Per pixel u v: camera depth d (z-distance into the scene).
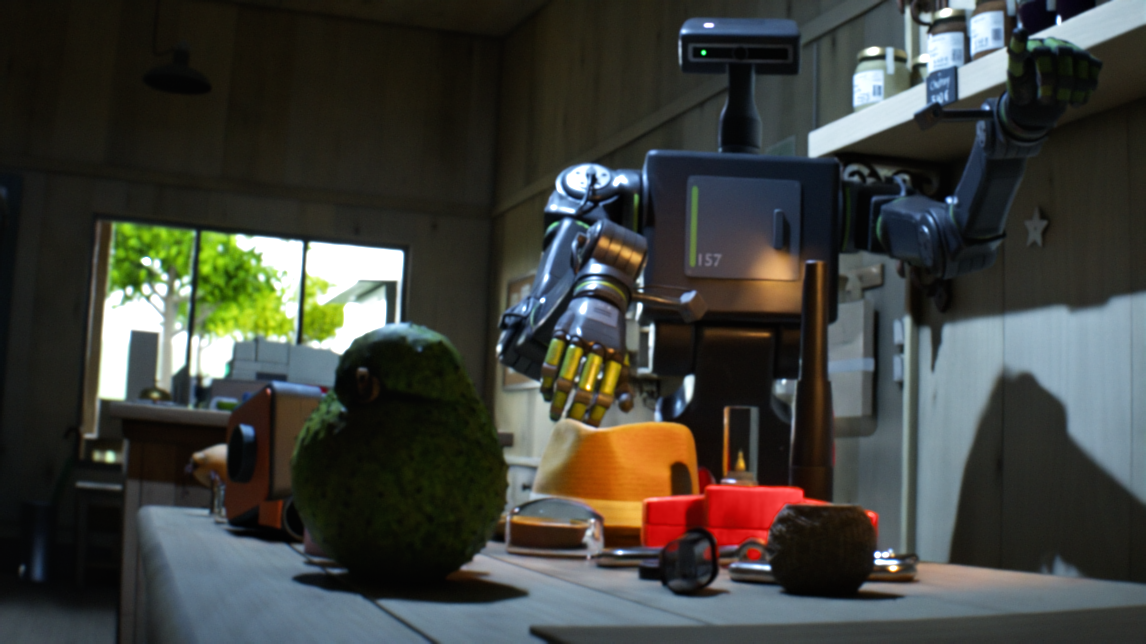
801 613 0.777
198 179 8.262
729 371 2.140
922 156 2.462
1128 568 1.926
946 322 2.462
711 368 2.137
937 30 2.207
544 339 1.783
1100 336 2.063
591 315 1.545
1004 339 2.292
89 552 7.587
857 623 0.687
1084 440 2.064
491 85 9.058
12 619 5.726
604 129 7.020
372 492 0.821
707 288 2.102
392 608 0.707
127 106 8.206
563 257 2.003
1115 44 1.785
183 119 8.315
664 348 2.123
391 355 0.859
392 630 0.621
